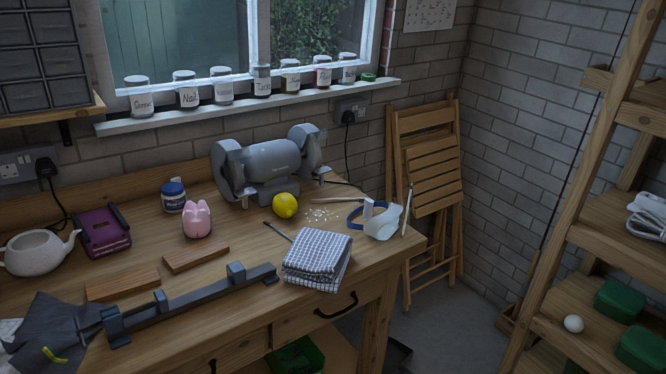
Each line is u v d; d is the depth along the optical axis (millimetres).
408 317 2241
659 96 1252
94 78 1208
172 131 1408
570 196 1374
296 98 1575
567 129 1798
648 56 1510
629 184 1602
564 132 1811
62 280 1075
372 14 1765
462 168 2294
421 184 2015
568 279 1797
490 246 2276
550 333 1562
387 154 2003
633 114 1175
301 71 1674
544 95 1840
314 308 1193
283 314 1068
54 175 1190
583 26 1651
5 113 994
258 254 1206
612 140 1671
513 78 1933
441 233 2417
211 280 1107
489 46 1988
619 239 1344
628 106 1180
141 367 881
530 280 2044
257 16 1468
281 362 1693
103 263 1136
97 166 1318
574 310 1645
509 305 2224
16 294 1027
